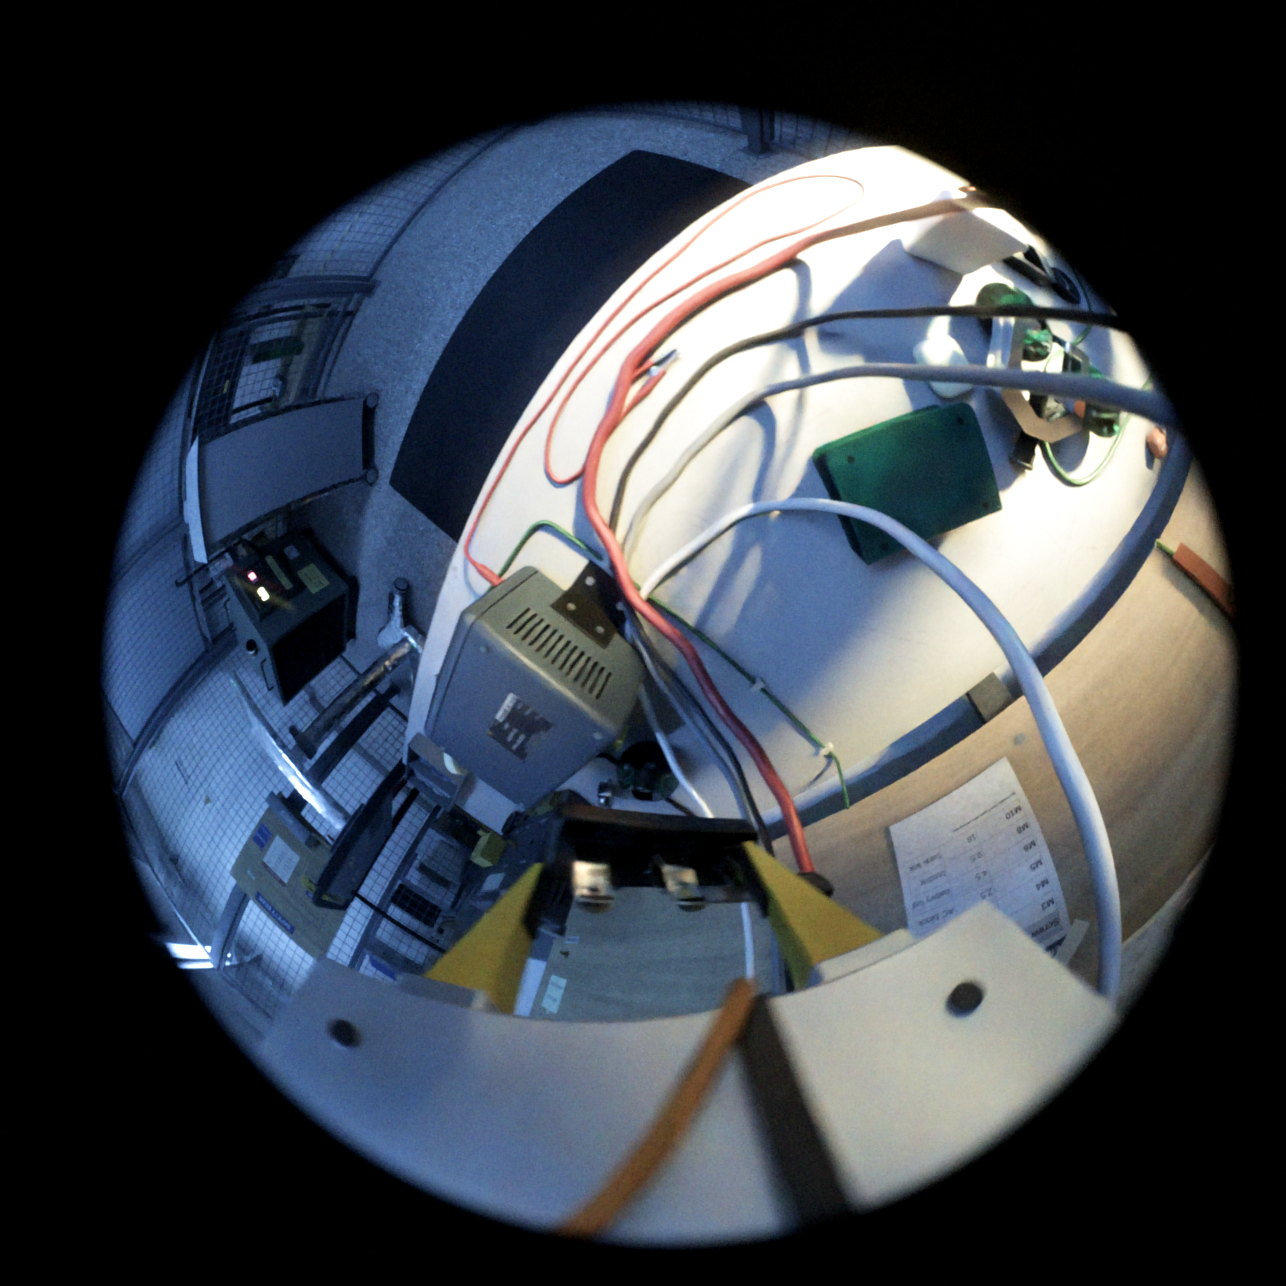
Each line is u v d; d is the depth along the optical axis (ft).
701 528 0.893
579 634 0.960
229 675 1.660
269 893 2.072
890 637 0.954
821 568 0.889
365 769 7.840
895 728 1.137
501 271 1.766
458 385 2.661
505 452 0.834
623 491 0.853
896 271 0.338
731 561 0.930
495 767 1.061
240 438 0.941
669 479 0.807
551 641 0.873
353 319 1.732
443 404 2.798
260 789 4.768
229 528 1.311
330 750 4.243
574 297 2.053
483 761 1.058
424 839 6.041
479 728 0.958
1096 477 0.405
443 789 1.881
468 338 2.302
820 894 0.280
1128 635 0.392
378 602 4.686
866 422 0.642
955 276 0.260
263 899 1.911
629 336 0.615
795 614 0.980
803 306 0.495
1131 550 0.474
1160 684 0.242
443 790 1.878
